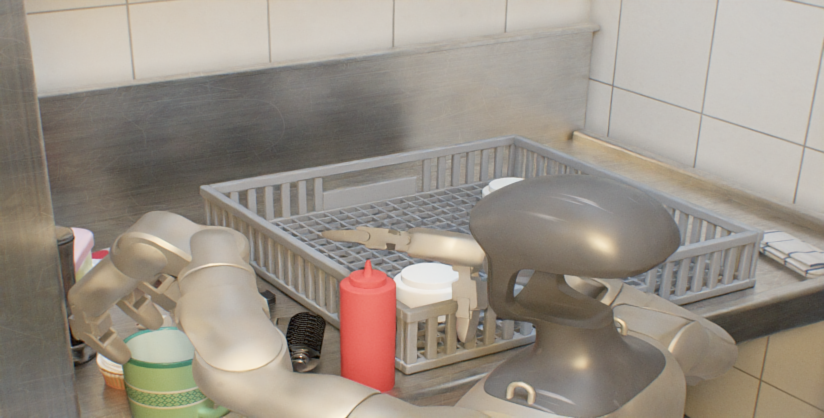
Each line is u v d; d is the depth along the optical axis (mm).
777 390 2135
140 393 1344
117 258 1145
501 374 1031
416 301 1594
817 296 1702
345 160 2105
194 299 1059
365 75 2051
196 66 1917
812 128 1924
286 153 2043
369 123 2096
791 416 2126
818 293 1700
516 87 2215
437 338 1567
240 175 2019
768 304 1658
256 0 1918
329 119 2054
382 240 1388
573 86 2278
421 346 1566
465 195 2042
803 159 1955
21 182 1034
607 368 1008
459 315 1374
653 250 942
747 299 1656
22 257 1064
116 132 1881
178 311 1065
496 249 967
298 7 1958
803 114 1931
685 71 2100
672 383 1066
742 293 1719
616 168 2184
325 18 1989
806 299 1693
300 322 1546
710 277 1691
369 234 1397
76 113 1837
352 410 968
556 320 1007
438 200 2016
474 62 2146
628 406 1010
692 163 2146
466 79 2154
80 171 1880
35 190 1043
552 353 1013
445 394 1436
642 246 935
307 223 1916
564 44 2225
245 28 1929
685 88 2111
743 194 2029
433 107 2146
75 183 1885
